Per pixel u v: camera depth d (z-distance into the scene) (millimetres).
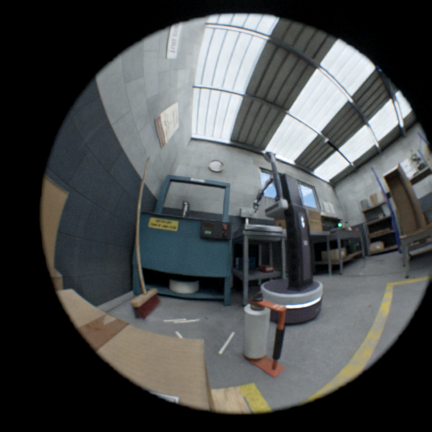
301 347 233
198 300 839
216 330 430
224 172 2014
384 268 636
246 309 327
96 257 289
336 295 656
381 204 1562
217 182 1483
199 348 70
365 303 324
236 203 1859
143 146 673
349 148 1925
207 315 596
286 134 2074
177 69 438
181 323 430
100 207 349
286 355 208
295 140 2187
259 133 2131
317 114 1446
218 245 958
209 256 900
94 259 268
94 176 262
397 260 556
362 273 898
